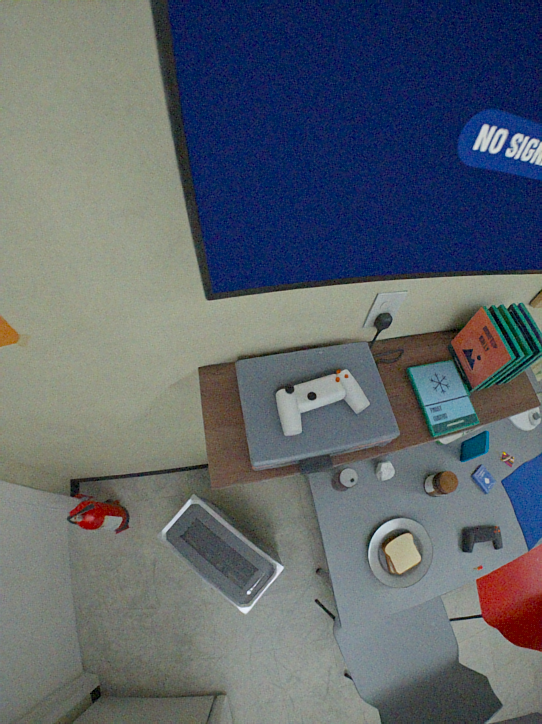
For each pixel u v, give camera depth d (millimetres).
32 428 827
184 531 1112
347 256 360
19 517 1104
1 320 420
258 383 602
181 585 1381
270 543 1505
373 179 266
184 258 418
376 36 148
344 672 1163
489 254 387
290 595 1374
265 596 1370
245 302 531
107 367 621
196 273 449
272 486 1653
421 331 742
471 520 902
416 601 784
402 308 634
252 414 572
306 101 193
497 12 119
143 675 1122
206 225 286
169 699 1030
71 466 1282
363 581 824
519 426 1051
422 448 1032
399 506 937
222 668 1174
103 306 462
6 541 973
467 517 908
